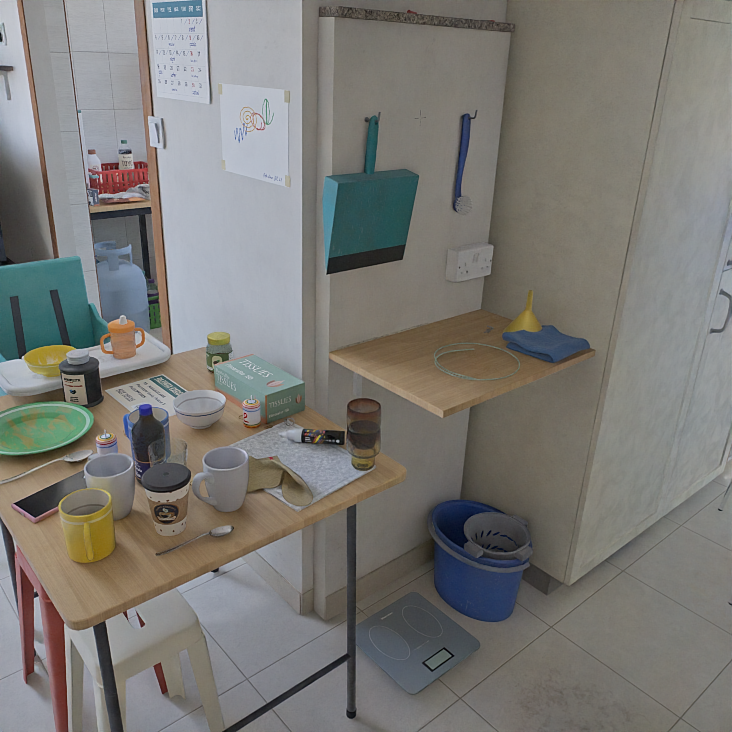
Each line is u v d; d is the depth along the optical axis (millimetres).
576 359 1743
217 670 1873
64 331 2109
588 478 1960
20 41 2758
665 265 1846
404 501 2127
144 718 1730
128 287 3446
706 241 1965
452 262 1875
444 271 1898
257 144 1663
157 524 1217
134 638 1384
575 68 1698
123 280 3429
